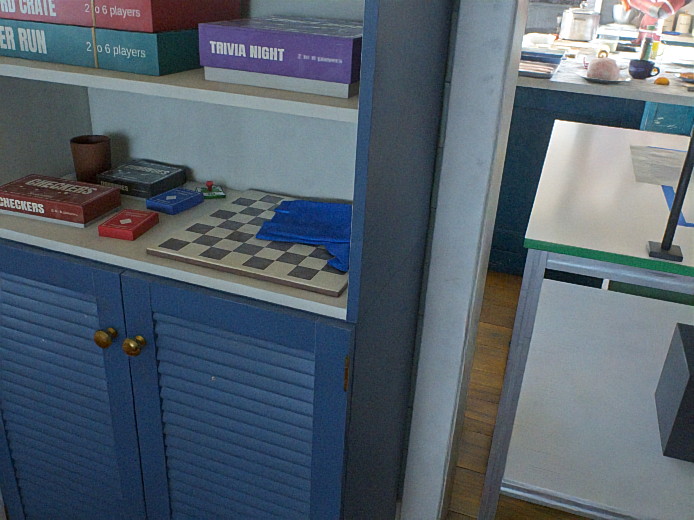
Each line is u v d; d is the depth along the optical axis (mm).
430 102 1086
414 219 1146
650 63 2835
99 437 1233
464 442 2010
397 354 1238
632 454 1648
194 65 1037
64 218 1146
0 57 1058
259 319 973
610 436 1709
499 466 1541
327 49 865
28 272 1119
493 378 2331
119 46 972
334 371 959
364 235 881
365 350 1007
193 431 1126
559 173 1718
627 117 2690
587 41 4384
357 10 1142
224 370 1049
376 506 1344
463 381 1445
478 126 1166
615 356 2070
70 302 1119
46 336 1171
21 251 1105
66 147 1392
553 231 1333
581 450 1653
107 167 1352
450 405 1418
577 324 2246
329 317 949
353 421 1025
